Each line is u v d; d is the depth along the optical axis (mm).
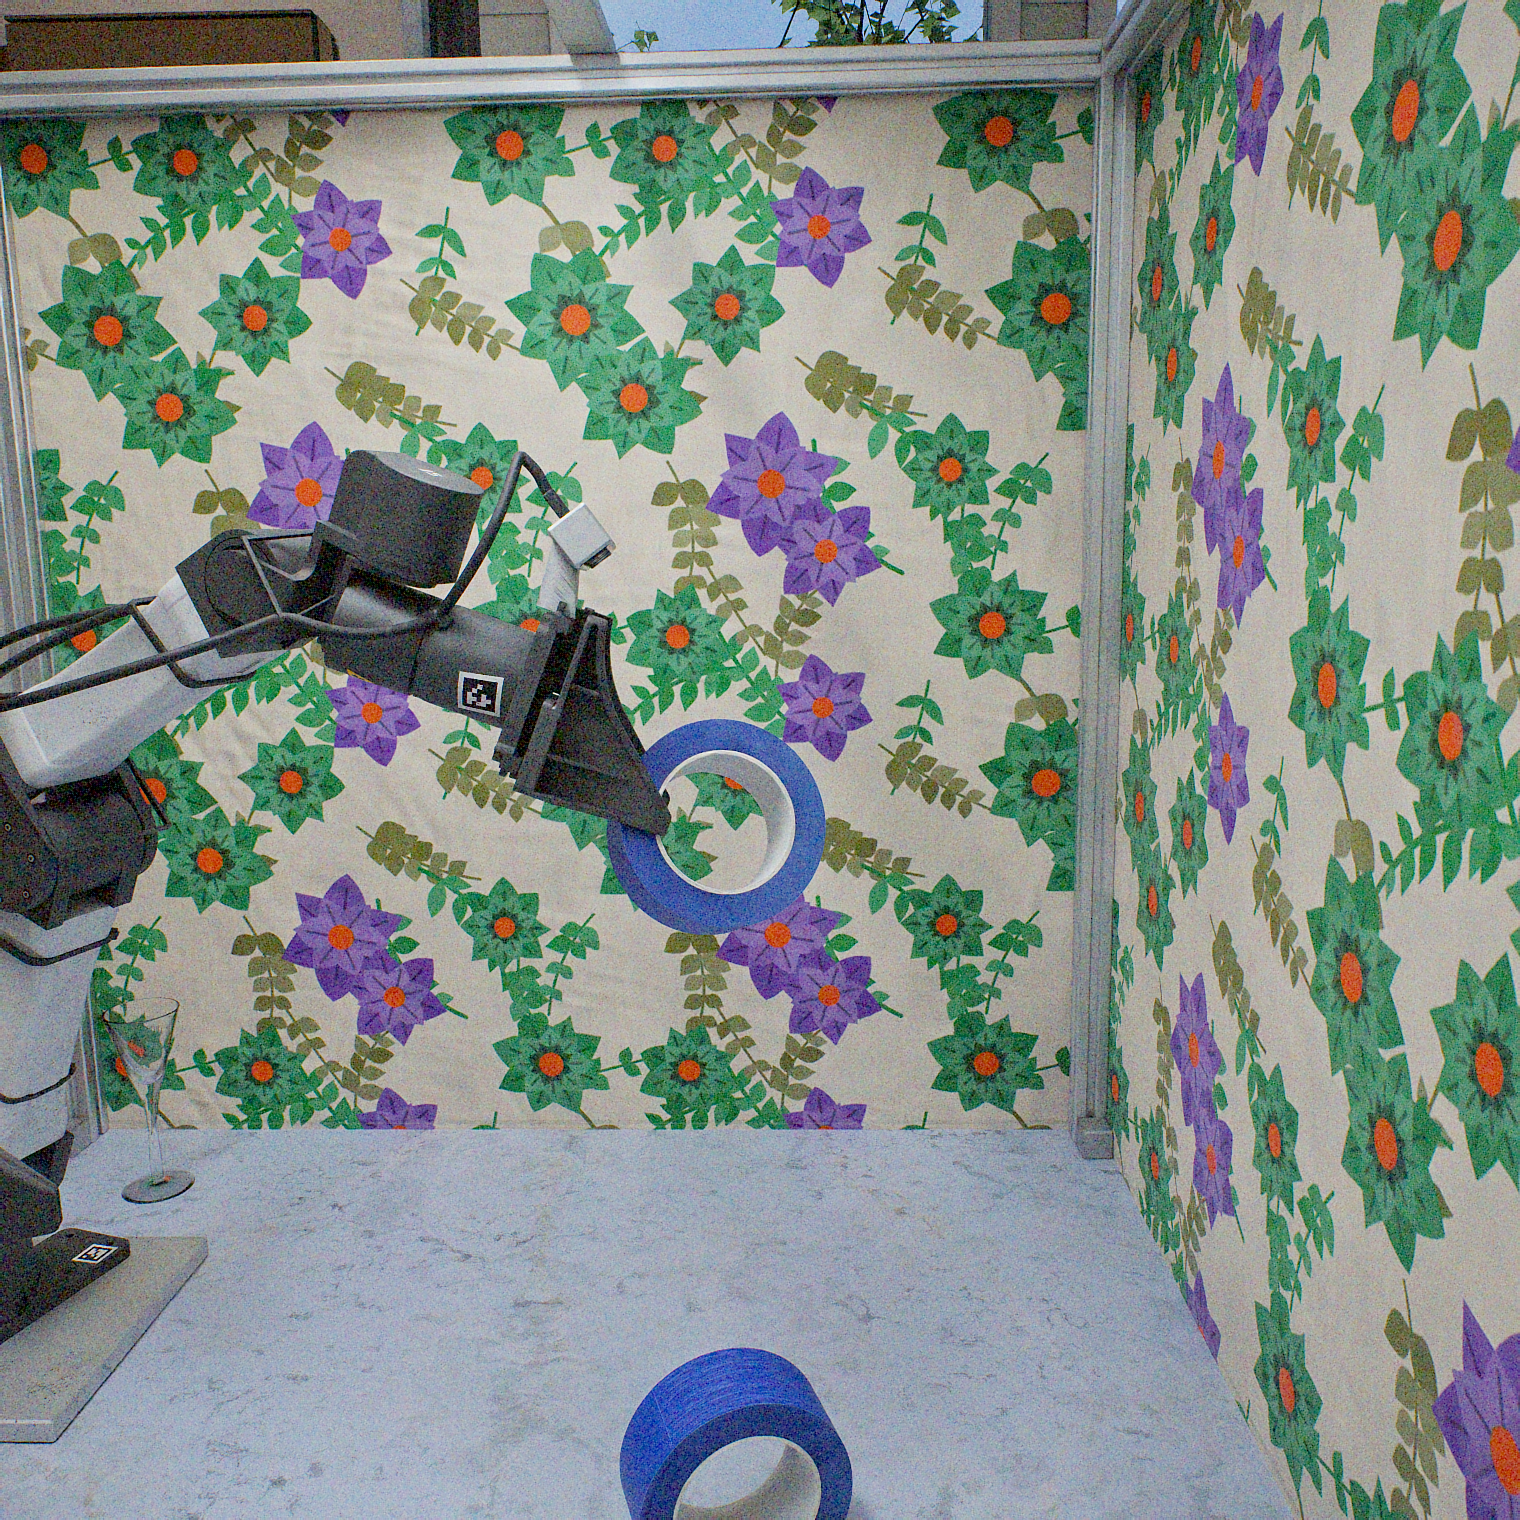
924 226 1091
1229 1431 810
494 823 1191
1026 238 1089
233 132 1098
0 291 1098
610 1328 927
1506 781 508
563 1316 942
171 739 1188
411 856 1199
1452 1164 554
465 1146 1208
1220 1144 863
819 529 1136
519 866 1197
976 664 1151
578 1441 811
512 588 1154
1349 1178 659
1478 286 525
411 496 659
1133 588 1072
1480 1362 532
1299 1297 727
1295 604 722
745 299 1106
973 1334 912
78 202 1112
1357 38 635
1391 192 600
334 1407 847
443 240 1106
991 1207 1083
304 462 1142
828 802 1176
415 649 685
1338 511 663
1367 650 631
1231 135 819
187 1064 1241
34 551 1142
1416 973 584
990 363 1107
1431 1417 575
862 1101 1223
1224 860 848
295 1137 1232
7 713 778
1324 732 684
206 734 1186
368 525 671
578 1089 1231
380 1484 777
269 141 1098
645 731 1171
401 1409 844
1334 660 670
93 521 1157
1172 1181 977
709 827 1184
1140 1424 818
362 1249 1035
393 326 1120
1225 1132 852
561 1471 786
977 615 1143
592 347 1117
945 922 1191
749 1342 908
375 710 1177
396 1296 970
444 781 1186
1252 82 781
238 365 1130
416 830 1194
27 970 818
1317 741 693
